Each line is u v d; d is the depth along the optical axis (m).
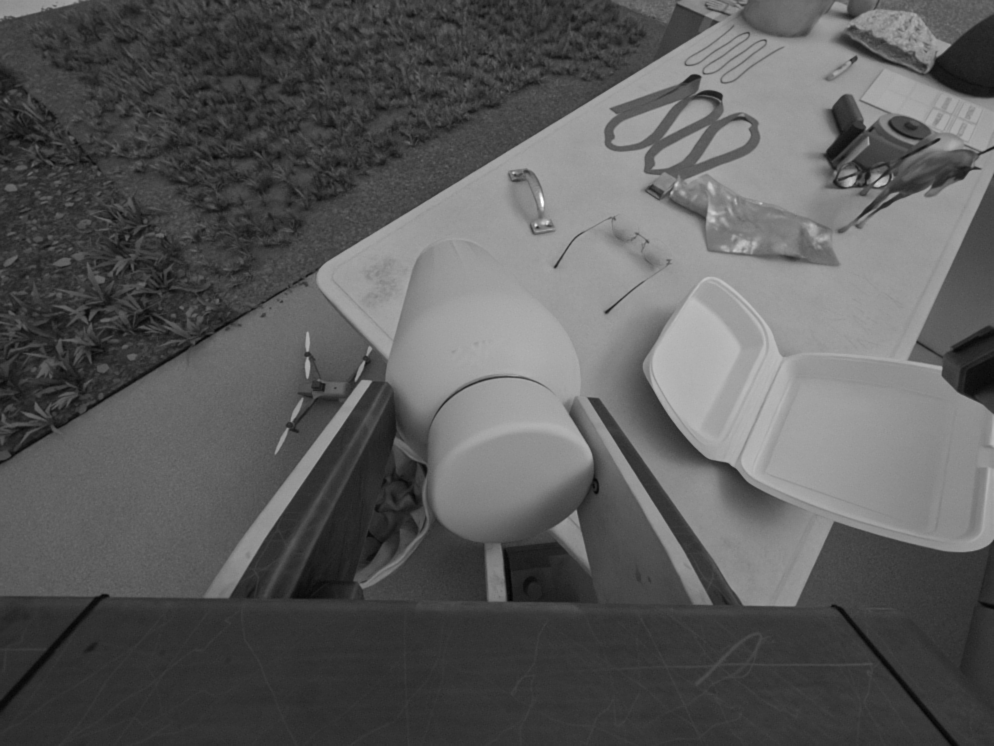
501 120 1.888
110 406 1.112
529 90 2.038
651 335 0.472
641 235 0.554
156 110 1.755
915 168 0.493
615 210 0.576
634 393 0.433
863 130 0.619
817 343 0.482
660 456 0.400
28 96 1.648
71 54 1.886
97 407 1.108
